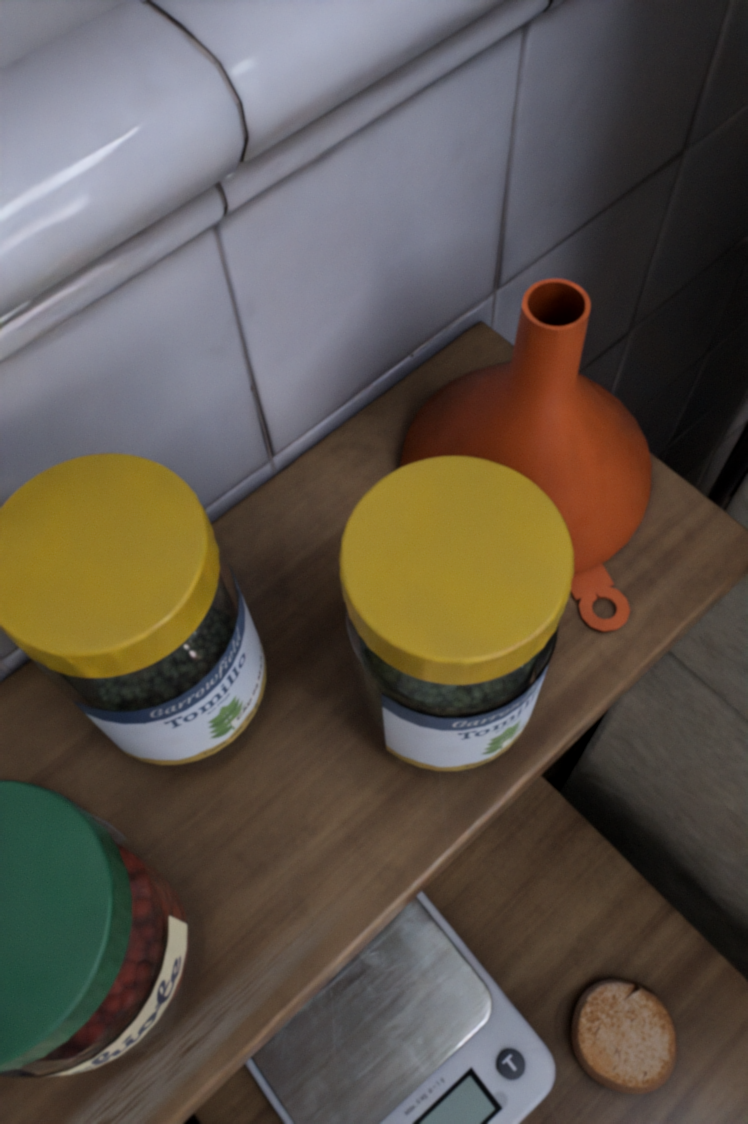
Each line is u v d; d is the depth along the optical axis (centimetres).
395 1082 59.8
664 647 29.3
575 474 28.6
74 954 17.6
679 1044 63.0
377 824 27.0
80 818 18.8
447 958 63.0
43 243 17.1
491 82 26.6
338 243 26.7
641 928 66.3
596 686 28.7
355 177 25.3
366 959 63.2
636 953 65.6
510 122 28.6
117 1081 24.3
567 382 26.7
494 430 28.4
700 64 34.5
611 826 76.6
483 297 35.0
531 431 27.8
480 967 63.3
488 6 21.5
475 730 23.0
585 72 29.6
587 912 66.9
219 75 17.8
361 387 33.2
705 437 77.7
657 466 32.2
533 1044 61.0
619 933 66.2
